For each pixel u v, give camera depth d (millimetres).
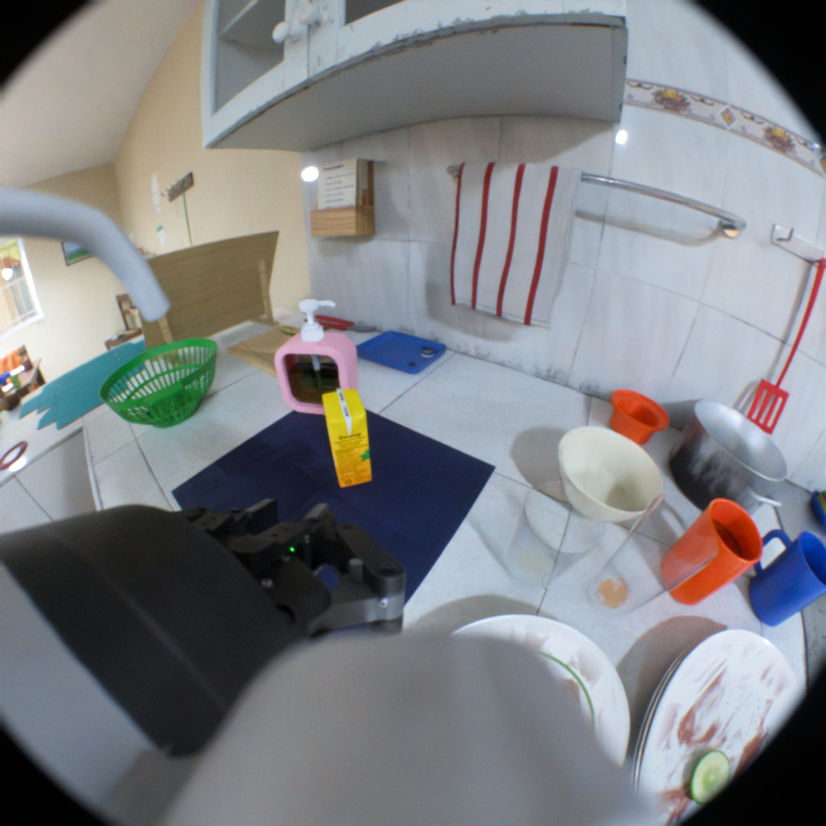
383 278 702
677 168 243
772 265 199
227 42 299
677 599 188
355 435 314
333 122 427
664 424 373
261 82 278
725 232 236
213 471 367
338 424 295
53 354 2055
